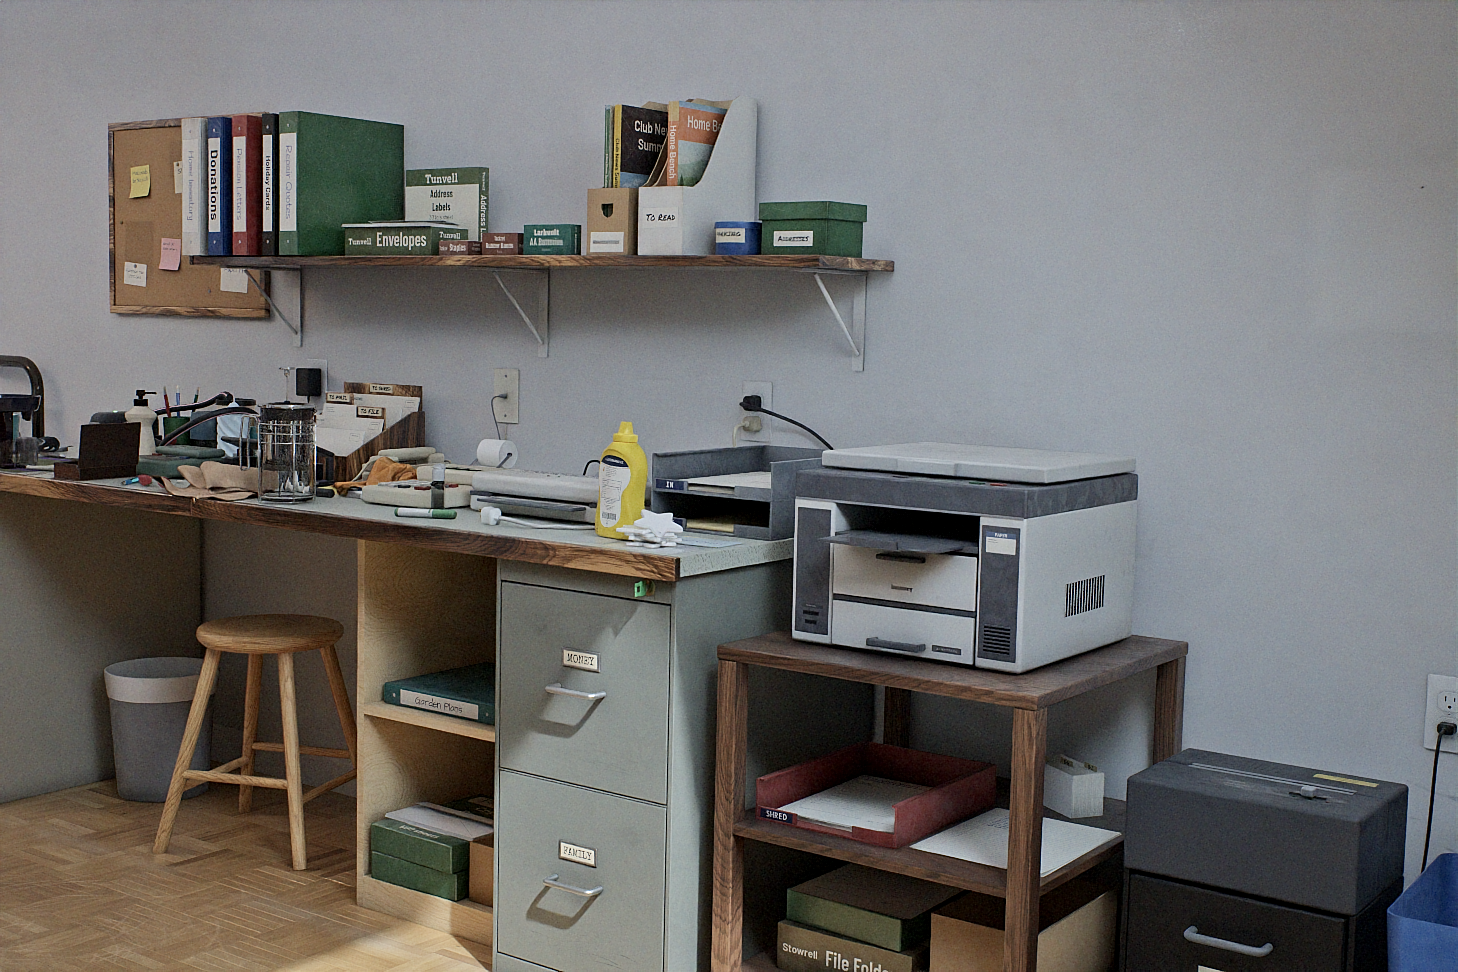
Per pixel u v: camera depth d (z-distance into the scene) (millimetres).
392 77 3873
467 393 3797
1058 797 2850
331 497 3409
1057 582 2610
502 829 2961
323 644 3627
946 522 2868
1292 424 2750
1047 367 2990
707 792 2817
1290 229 2733
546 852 2905
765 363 3332
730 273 3368
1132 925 2585
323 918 3258
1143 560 2910
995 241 3033
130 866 3532
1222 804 2495
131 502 3475
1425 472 2637
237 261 3835
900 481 2629
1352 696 2721
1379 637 2692
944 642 2599
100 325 4557
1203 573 2850
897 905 2746
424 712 3234
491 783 3590
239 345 4235
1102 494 2718
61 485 3612
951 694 2491
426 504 3228
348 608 4063
